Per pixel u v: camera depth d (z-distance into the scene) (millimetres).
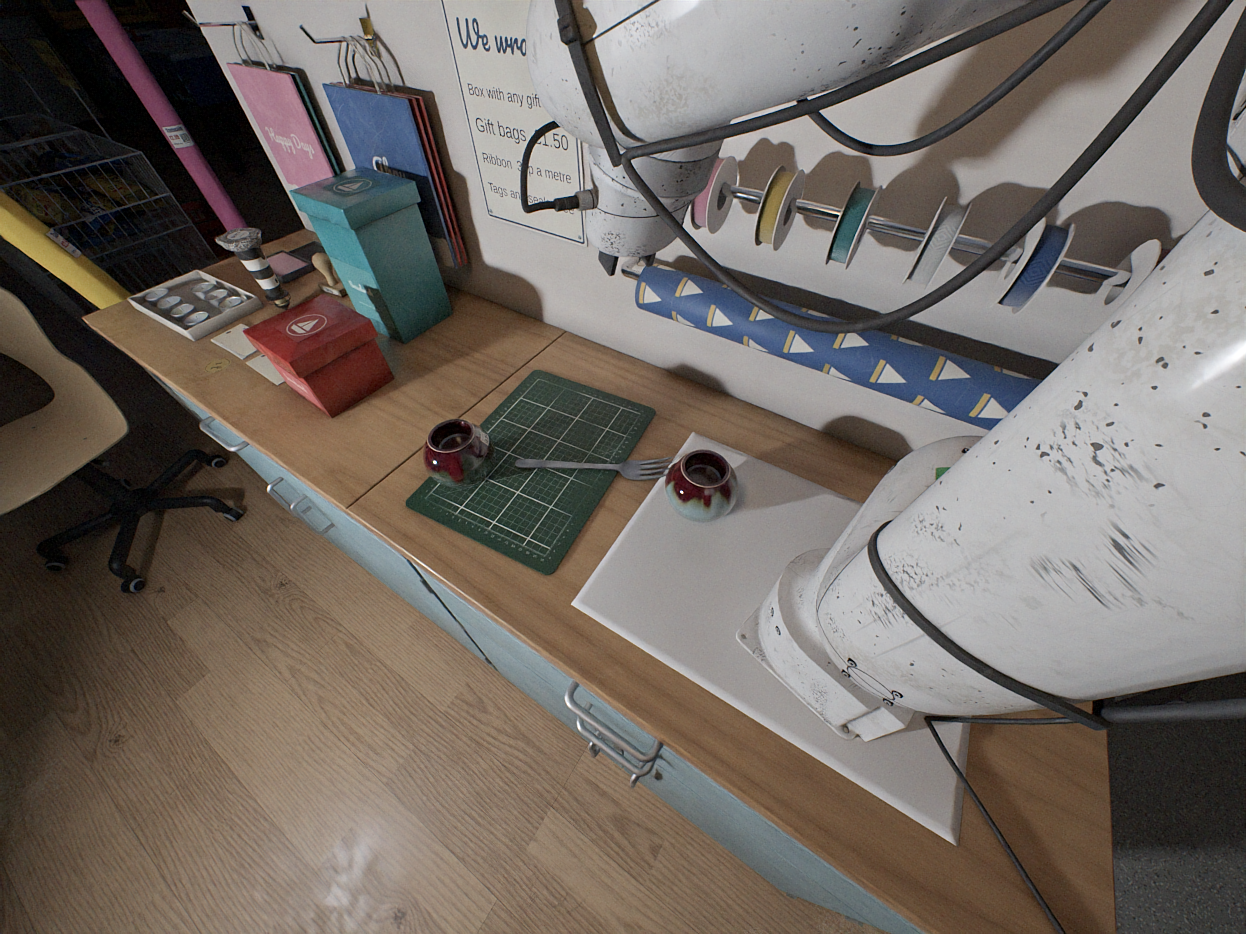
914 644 163
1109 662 118
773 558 513
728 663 440
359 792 1092
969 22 147
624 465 597
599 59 166
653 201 187
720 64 144
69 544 1529
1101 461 96
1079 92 324
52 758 1134
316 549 1520
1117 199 348
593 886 986
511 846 1029
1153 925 946
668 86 159
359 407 674
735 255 545
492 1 501
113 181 1942
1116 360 92
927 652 160
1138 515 94
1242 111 111
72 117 4543
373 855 1018
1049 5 118
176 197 3509
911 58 134
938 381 440
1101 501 98
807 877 602
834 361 481
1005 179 375
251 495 1664
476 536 529
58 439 1277
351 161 822
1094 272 335
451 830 1047
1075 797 372
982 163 376
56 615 1371
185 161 1335
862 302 501
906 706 200
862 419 598
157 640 1324
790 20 127
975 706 167
